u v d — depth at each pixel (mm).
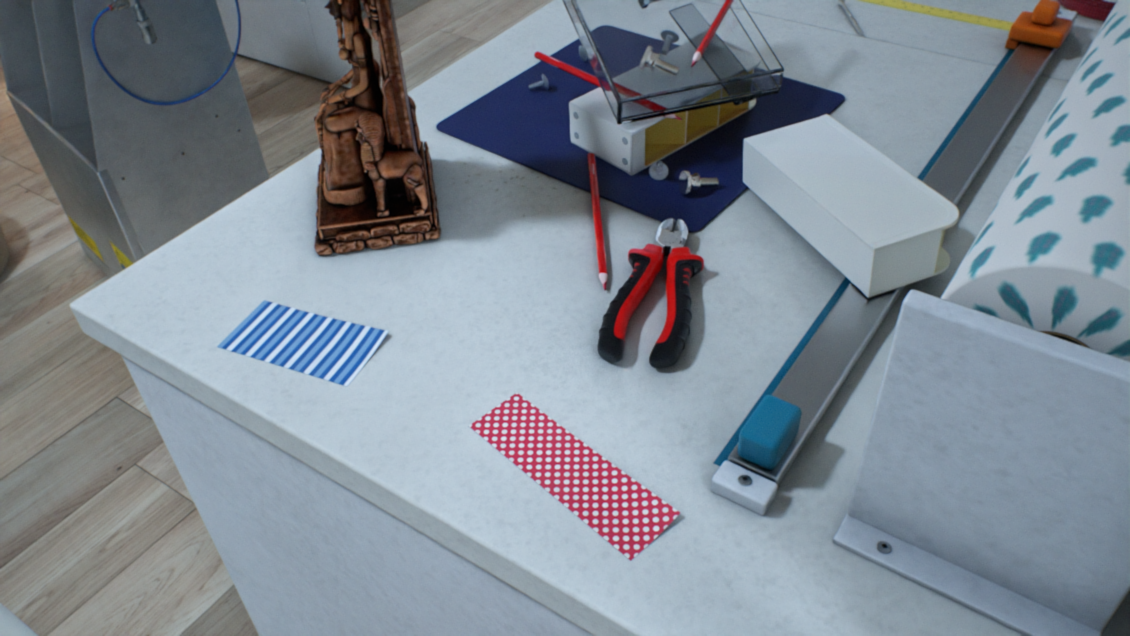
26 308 2111
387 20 630
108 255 2047
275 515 714
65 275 2196
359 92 679
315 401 607
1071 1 984
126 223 1809
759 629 475
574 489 545
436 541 566
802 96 875
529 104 884
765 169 728
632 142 765
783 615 480
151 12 1661
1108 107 494
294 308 677
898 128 830
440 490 549
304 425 591
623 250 714
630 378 611
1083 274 390
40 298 2136
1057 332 412
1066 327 408
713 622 479
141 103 1723
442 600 617
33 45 1969
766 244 713
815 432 571
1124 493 409
